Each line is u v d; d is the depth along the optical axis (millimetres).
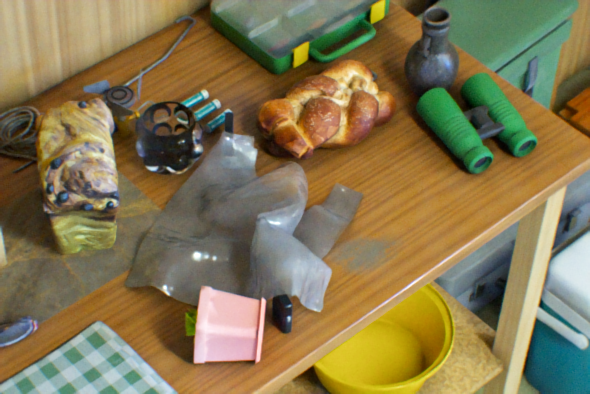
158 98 2193
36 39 2124
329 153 2119
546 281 2609
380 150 2125
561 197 2220
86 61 2229
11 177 2070
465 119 2108
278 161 2105
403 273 1961
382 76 2239
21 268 1950
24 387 1808
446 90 2184
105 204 1898
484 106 2135
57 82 2211
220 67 2245
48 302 1910
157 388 1812
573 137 2154
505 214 2042
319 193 2062
